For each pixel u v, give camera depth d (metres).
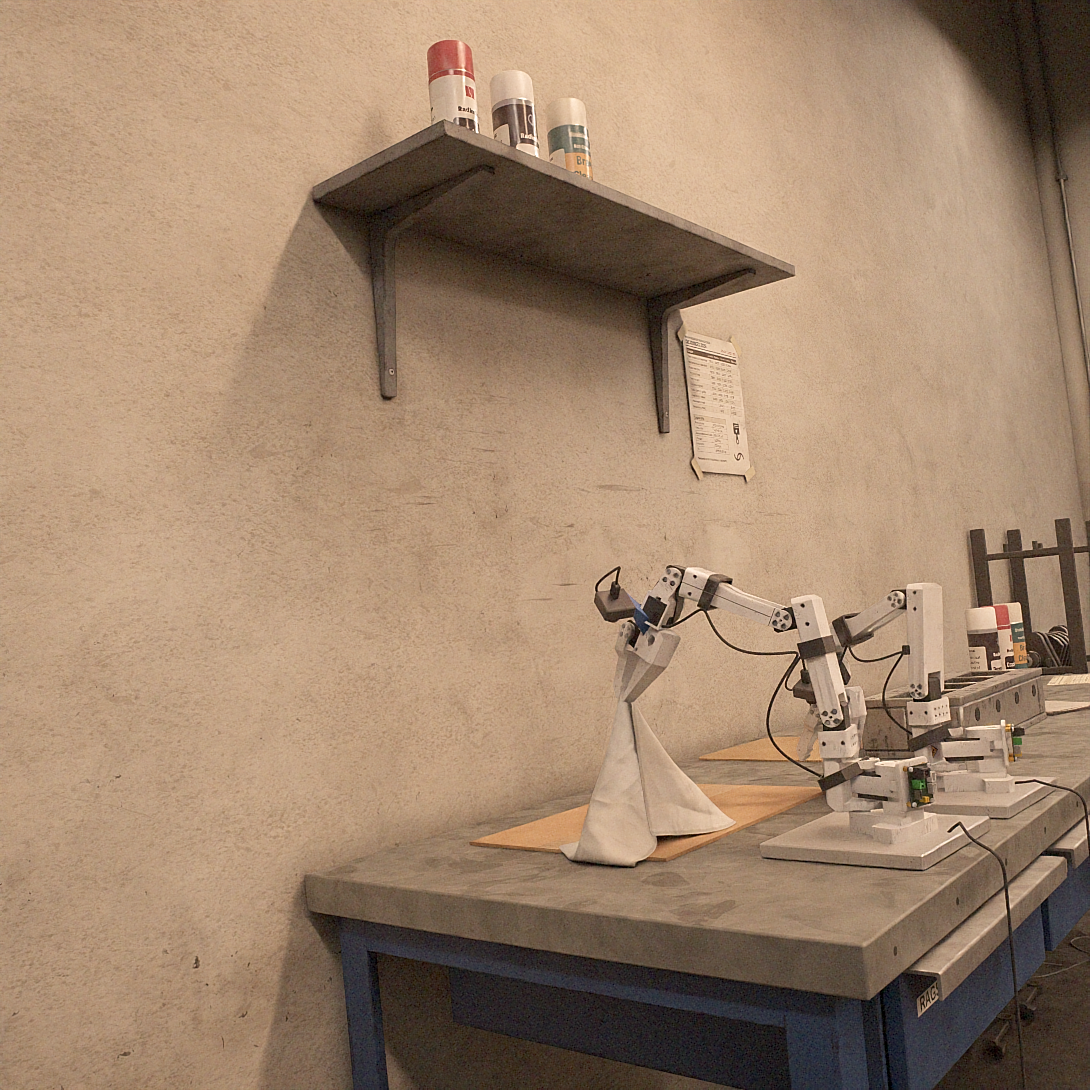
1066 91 4.485
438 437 1.546
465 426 1.593
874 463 2.771
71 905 1.062
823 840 1.124
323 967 1.287
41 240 1.117
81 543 1.116
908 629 1.345
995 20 4.370
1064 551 3.085
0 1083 0.986
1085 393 4.461
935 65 3.623
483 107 1.710
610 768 1.226
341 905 1.227
